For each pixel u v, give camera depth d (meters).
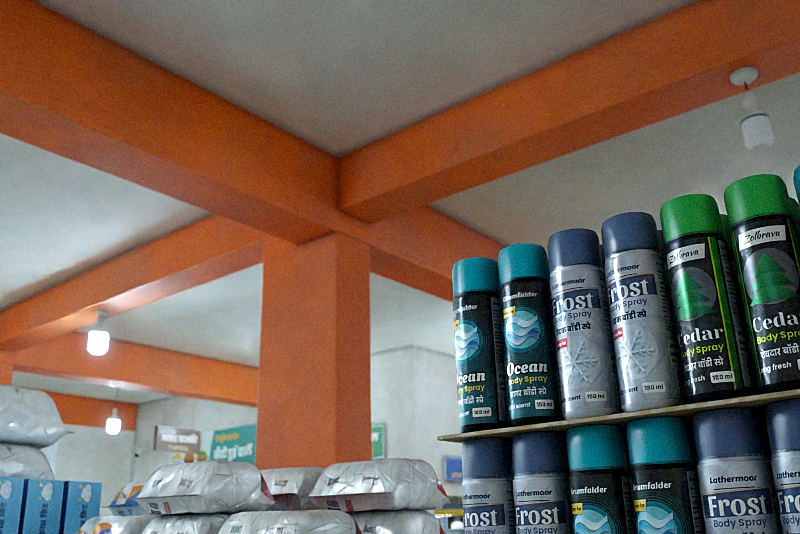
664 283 0.574
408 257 3.218
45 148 2.196
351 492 0.921
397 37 2.268
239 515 0.835
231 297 4.738
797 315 0.489
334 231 2.880
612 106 2.224
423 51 2.339
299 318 2.886
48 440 1.497
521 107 2.442
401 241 3.205
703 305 0.529
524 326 0.624
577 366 0.581
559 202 3.466
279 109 2.641
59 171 3.035
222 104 2.542
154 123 2.286
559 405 0.606
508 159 2.537
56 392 7.795
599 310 0.595
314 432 2.672
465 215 3.585
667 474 0.517
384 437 5.999
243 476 0.921
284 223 2.793
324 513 0.795
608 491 0.544
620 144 2.944
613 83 2.234
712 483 0.494
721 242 0.547
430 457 5.900
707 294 0.530
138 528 0.974
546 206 3.506
